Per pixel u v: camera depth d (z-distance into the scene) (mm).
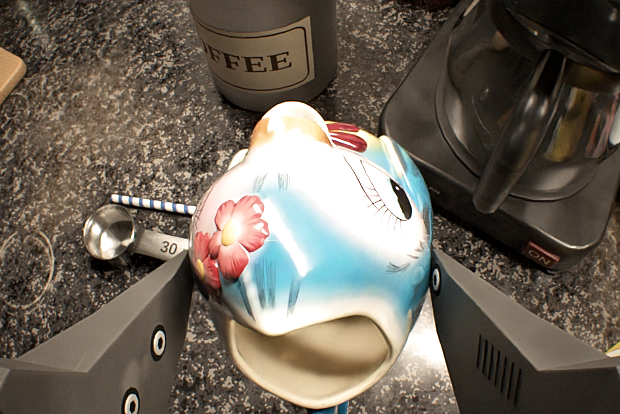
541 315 289
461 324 103
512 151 186
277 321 82
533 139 180
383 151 140
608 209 272
